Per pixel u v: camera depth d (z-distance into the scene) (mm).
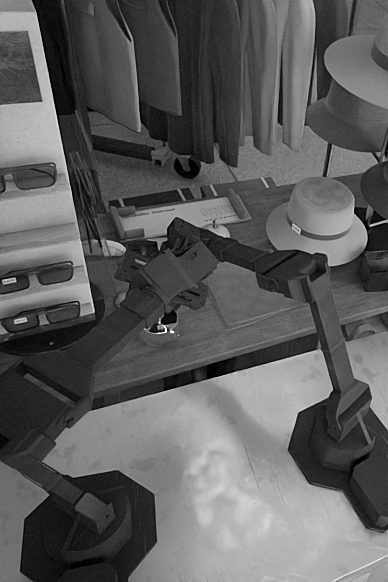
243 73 1734
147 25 1543
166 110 1693
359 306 1500
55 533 916
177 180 2821
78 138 1586
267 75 1681
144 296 816
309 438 1205
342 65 1300
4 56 815
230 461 1144
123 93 1585
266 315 1408
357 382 1113
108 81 1579
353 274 1577
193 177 2841
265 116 1782
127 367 1234
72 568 938
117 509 961
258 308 1416
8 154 915
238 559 1024
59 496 858
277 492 1121
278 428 1215
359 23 4618
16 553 957
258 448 1175
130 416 1163
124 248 1444
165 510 1054
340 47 1366
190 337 1321
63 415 678
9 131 891
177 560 1002
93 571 916
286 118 1888
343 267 1588
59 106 1549
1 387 684
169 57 1570
